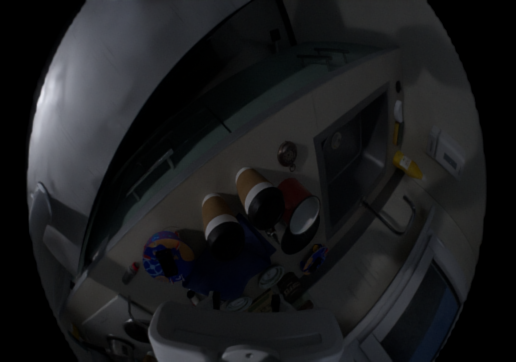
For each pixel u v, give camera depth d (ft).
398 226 2.045
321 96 1.189
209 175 1.077
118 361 1.099
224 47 3.138
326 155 2.193
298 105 1.141
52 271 1.176
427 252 1.458
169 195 1.005
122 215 1.327
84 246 1.466
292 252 1.839
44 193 0.521
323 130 1.329
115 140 0.895
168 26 0.758
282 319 0.529
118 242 0.937
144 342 1.428
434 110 1.309
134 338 1.322
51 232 0.661
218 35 2.959
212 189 1.126
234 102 1.804
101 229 1.424
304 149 1.328
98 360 0.956
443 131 1.225
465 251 0.854
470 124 0.544
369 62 1.249
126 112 0.869
